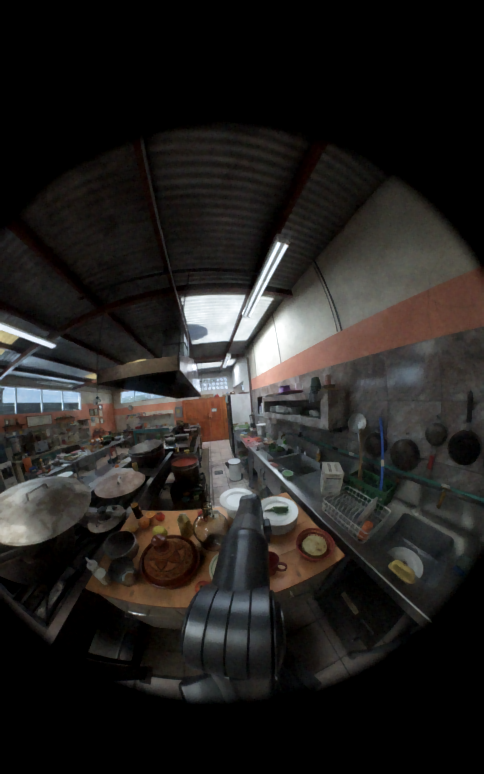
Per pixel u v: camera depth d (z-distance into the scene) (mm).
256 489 2221
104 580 191
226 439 5941
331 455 1130
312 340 1296
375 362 622
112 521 590
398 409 498
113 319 1323
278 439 2315
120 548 400
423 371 306
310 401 1074
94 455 1963
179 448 2330
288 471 1148
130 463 1789
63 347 1324
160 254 711
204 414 5684
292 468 1578
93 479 2009
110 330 1568
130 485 1024
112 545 396
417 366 337
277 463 1419
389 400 559
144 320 1672
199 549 487
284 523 528
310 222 404
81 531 478
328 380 1030
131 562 314
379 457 632
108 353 2235
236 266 1013
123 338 1937
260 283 1040
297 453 1595
